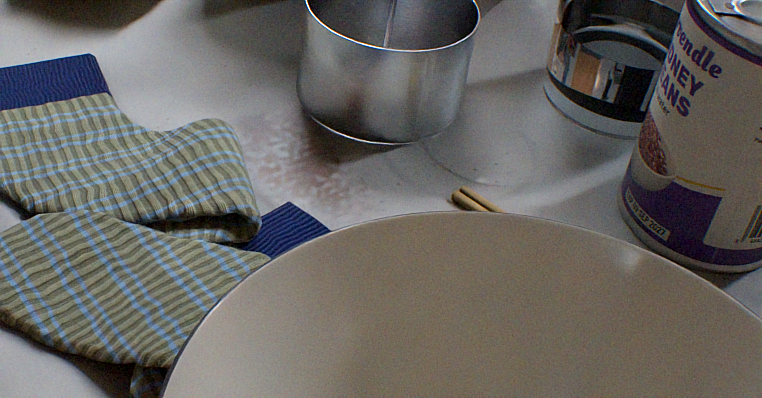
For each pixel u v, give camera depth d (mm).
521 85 527
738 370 294
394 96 467
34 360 382
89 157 461
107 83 513
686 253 428
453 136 492
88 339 381
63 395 371
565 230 320
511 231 323
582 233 319
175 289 385
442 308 326
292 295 307
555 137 495
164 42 542
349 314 317
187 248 404
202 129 457
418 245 322
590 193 465
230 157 443
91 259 409
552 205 458
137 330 376
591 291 319
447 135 493
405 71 458
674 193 418
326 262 313
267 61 532
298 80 505
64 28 548
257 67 528
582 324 321
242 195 425
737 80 375
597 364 319
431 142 488
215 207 418
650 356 311
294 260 307
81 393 372
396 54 453
